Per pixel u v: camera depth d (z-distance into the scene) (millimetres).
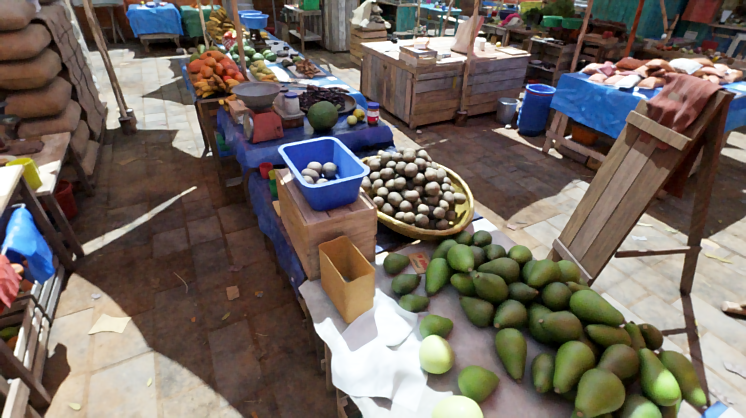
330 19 7522
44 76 2744
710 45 7058
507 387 1074
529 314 1220
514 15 6457
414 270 1462
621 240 2010
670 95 1811
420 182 1615
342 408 1499
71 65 3379
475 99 4799
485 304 1217
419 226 1532
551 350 1180
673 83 1806
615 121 3330
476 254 1411
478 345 1188
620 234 2016
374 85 5103
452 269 1415
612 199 2085
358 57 7191
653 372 972
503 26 6689
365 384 1059
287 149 1458
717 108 1612
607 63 3565
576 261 2286
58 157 2556
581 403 890
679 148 1726
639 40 5861
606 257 2091
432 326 1154
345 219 1310
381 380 1029
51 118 2955
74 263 2450
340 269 1398
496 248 1389
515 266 1288
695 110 1678
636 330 1111
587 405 882
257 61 3647
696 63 3103
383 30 6888
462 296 1357
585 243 2245
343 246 1343
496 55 4767
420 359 1081
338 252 1344
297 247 1468
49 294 2182
